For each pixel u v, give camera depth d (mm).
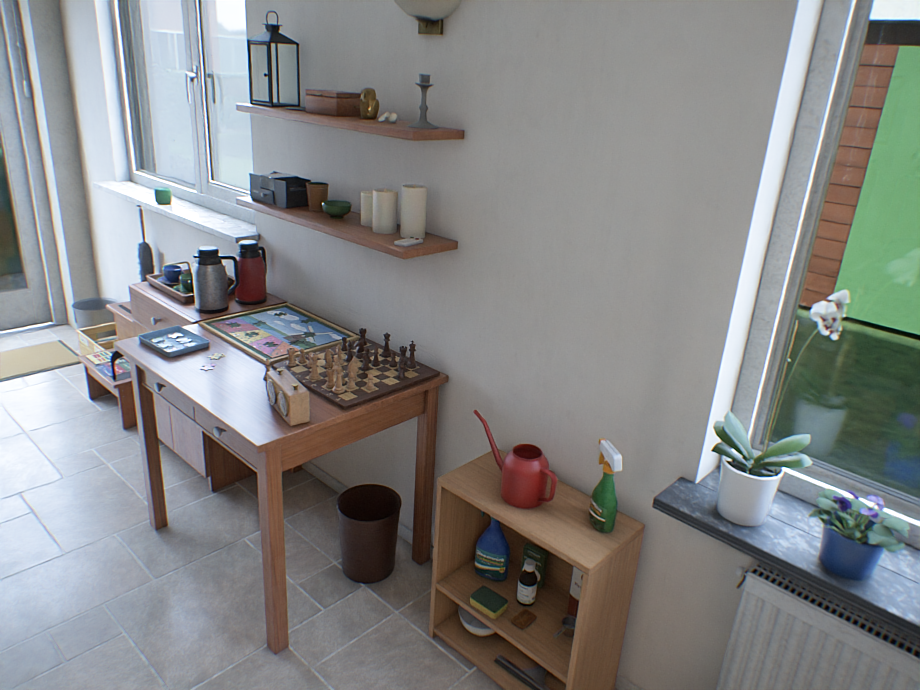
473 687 2003
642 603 1906
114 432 3194
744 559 1661
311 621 2198
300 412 1850
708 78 1463
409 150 2131
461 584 2085
